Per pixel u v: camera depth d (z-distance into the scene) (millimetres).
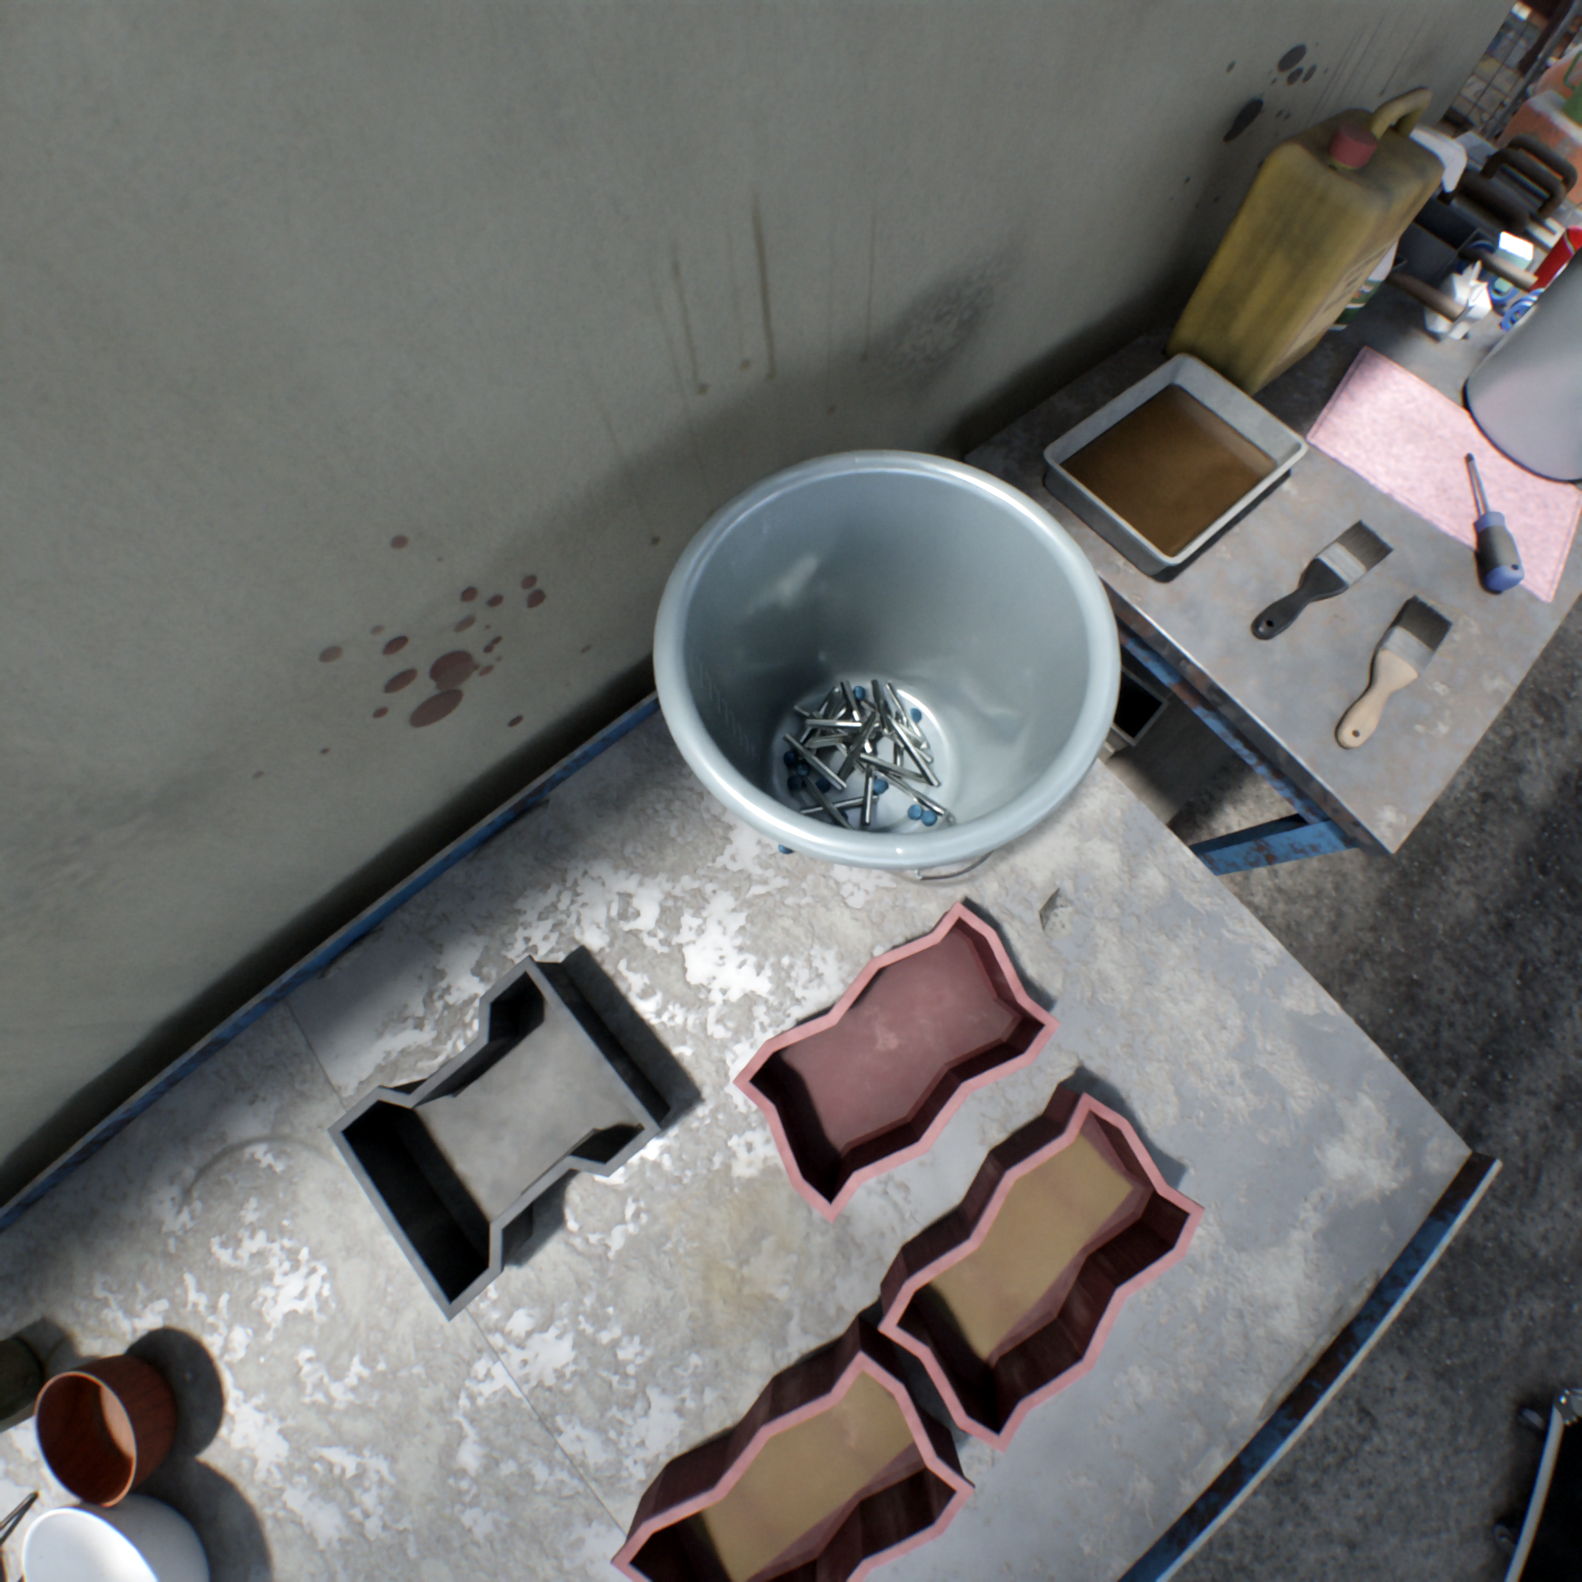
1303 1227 488
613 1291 478
